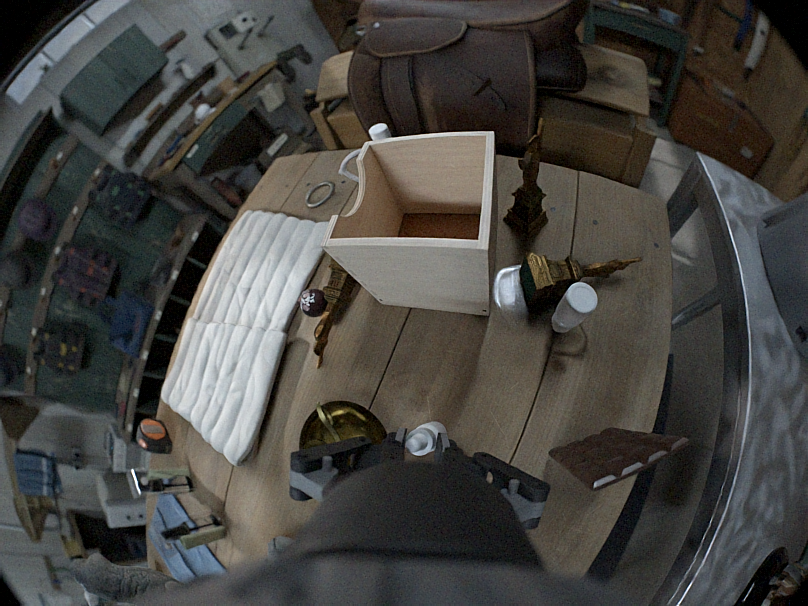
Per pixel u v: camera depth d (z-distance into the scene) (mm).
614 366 214
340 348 308
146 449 313
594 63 243
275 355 308
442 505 52
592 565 470
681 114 749
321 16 1354
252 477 294
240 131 1497
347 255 199
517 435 227
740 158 592
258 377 304
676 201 285
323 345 303
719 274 190
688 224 849
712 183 176
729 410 142
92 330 948
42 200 391
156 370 1252
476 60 282
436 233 295
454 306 262
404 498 55
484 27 240
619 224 248
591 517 176
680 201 272
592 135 340
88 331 920
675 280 830
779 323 104
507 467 132
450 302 254
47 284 581
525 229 272
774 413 87
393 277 224
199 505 308
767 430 87
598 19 575
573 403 219
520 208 260
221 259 428
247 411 296
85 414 907
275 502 274
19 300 398
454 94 350
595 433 203
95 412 990
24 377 441
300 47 1184
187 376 357
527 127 354
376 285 251
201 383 344
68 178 524
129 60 403
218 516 292
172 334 1370
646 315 214
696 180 214
